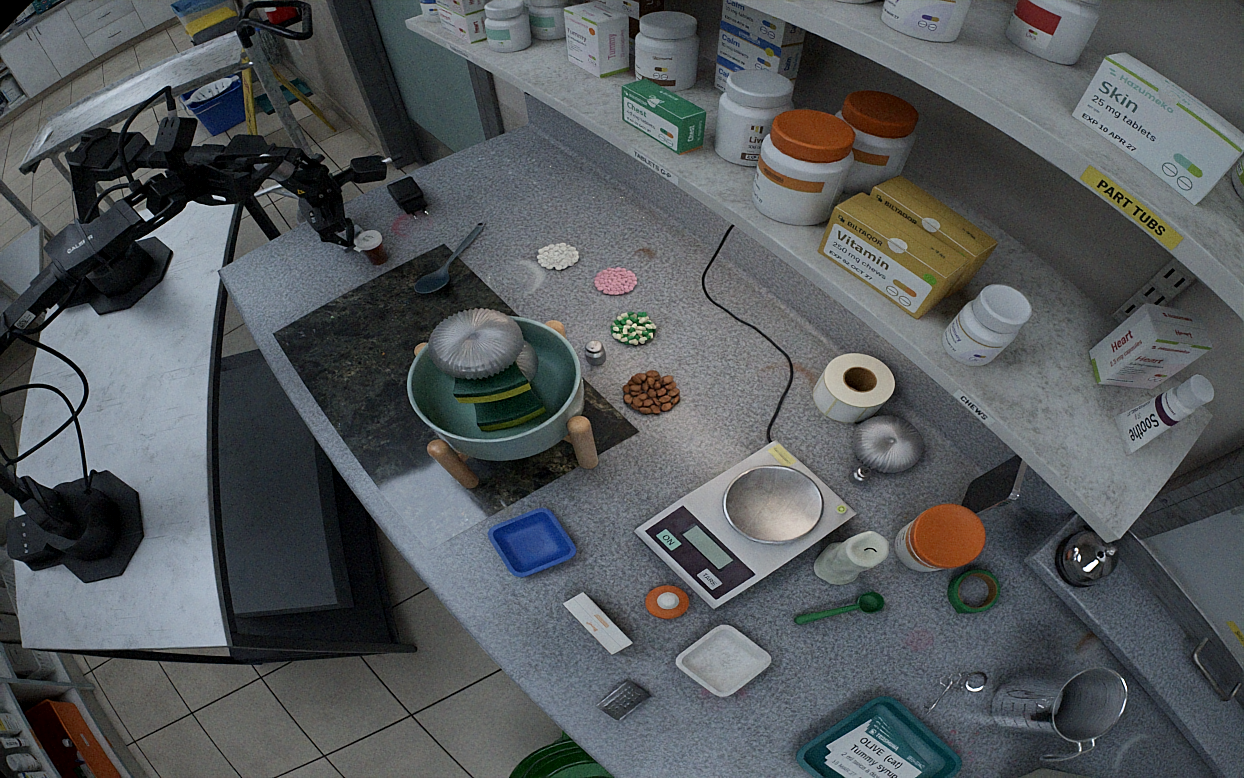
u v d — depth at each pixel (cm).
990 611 71.3
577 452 74.1
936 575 73.9
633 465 81.0
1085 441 42.9
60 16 255.1
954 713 65.2
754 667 67.8
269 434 151.9
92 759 109.1
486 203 101.8
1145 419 39.1
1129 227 42.0
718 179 54.5
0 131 300.0
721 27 53.3
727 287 93.5
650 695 66.7
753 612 72.4
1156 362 40.4
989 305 40.2
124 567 75.7
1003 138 46.3
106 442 85.6
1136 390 44.9
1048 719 52.3
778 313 91.4
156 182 55.1
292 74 275.6
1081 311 48.5
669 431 83.1
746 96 47.4
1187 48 25.8
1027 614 70.8
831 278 49.4
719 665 69.2
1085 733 52.1
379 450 81.6
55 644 68.7
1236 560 62.7
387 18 153.6
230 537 138.9
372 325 90.6
